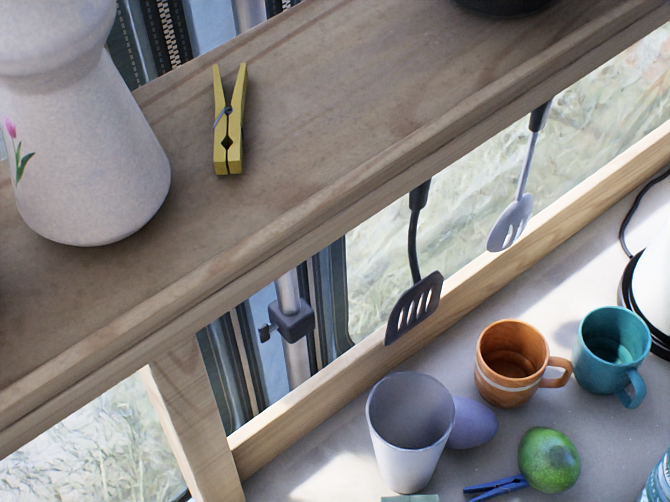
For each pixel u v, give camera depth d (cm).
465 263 279.7
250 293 42.9
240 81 47.7
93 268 42.1
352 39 51.3
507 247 100.2
